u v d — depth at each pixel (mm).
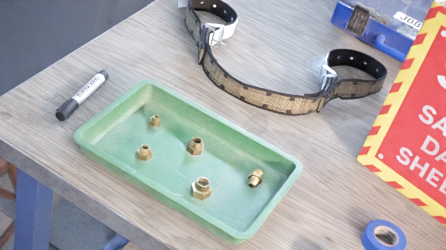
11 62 1783
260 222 969
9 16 1690
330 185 1107
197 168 1066
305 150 1156
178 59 1268
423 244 1054
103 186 1004
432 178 1075
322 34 1437
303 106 1210
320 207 1066
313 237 1017
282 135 1172
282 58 1341
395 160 1110
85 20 1555
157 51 1272
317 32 1438
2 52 1781
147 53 1261
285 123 1197
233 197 1037
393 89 1063
